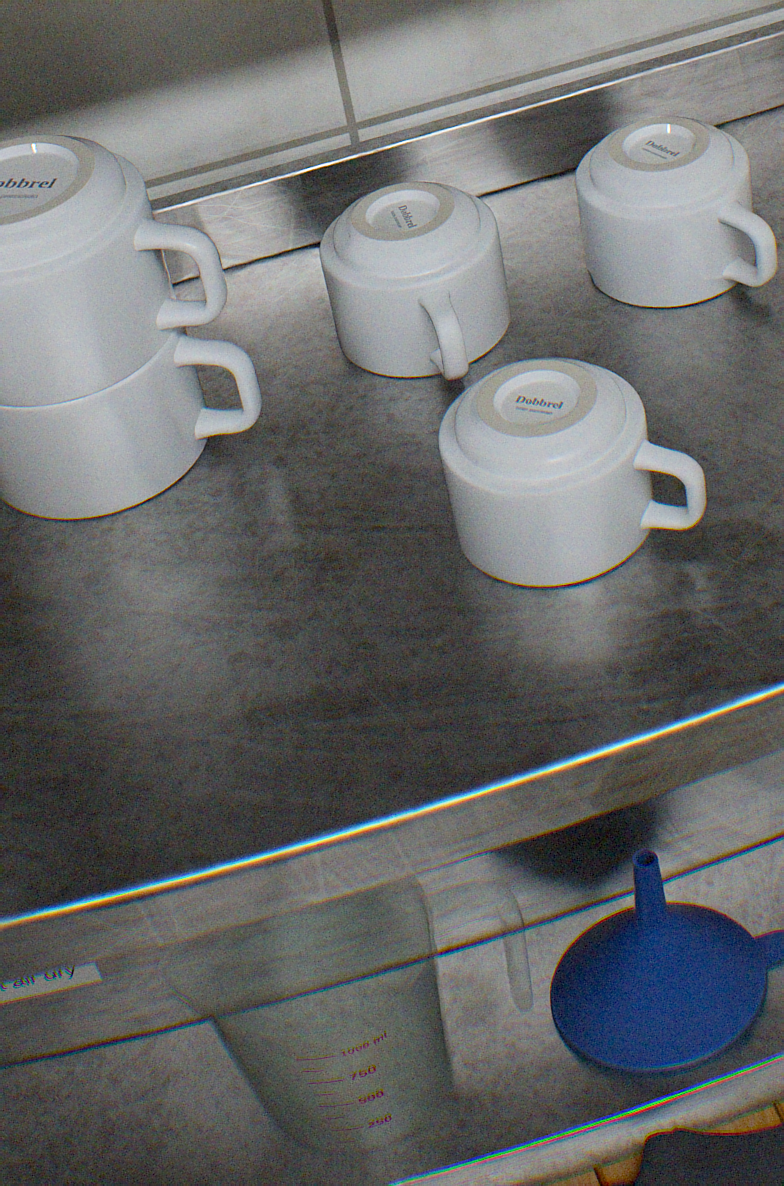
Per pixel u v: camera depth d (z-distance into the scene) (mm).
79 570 617
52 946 496
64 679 573
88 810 523
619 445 568
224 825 510
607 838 958
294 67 744
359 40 746
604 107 771
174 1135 879
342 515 621
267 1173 849
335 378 687
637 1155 840
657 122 705
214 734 543
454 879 943
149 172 748
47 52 718
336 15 740
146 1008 937
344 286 672
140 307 623
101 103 731
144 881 496
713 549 575
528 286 715
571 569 570
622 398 579
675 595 561
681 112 781
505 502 561
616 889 980
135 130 739
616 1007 878
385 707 542
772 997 896
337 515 621
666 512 579
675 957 875
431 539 603
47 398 616
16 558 627
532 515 560
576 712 527
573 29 767
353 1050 792
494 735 524
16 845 514
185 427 650
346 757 527
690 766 523
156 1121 889
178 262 753
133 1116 894
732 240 682
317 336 711
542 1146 844
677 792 955
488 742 522
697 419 631
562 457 559
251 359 649
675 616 553
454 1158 842
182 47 730
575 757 512
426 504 619
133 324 621
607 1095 861
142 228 620
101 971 915
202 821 513
